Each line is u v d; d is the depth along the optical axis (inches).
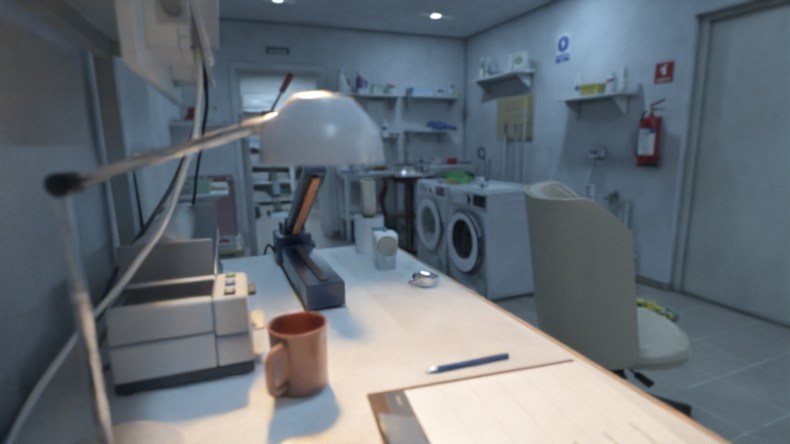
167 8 15.89
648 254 138.98
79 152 35.66
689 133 126.13
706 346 99.43
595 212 54.78
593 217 55.00
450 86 222.84
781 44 104.63
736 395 80.39
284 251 43.12
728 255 120.25
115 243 44.28
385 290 37.96
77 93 36.49
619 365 57.80
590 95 145.48
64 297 29.73
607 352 57.92
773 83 106.89
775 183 108.37
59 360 20.17
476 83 209.05
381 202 184.33
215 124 102.70
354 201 220.11
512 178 201.53
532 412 20.49
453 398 21.72
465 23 198.79
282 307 34.40
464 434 19.04
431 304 34.56
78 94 36.73
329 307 34.26
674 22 124.52
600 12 147.96
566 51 163.71
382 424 18.93
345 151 14.52
